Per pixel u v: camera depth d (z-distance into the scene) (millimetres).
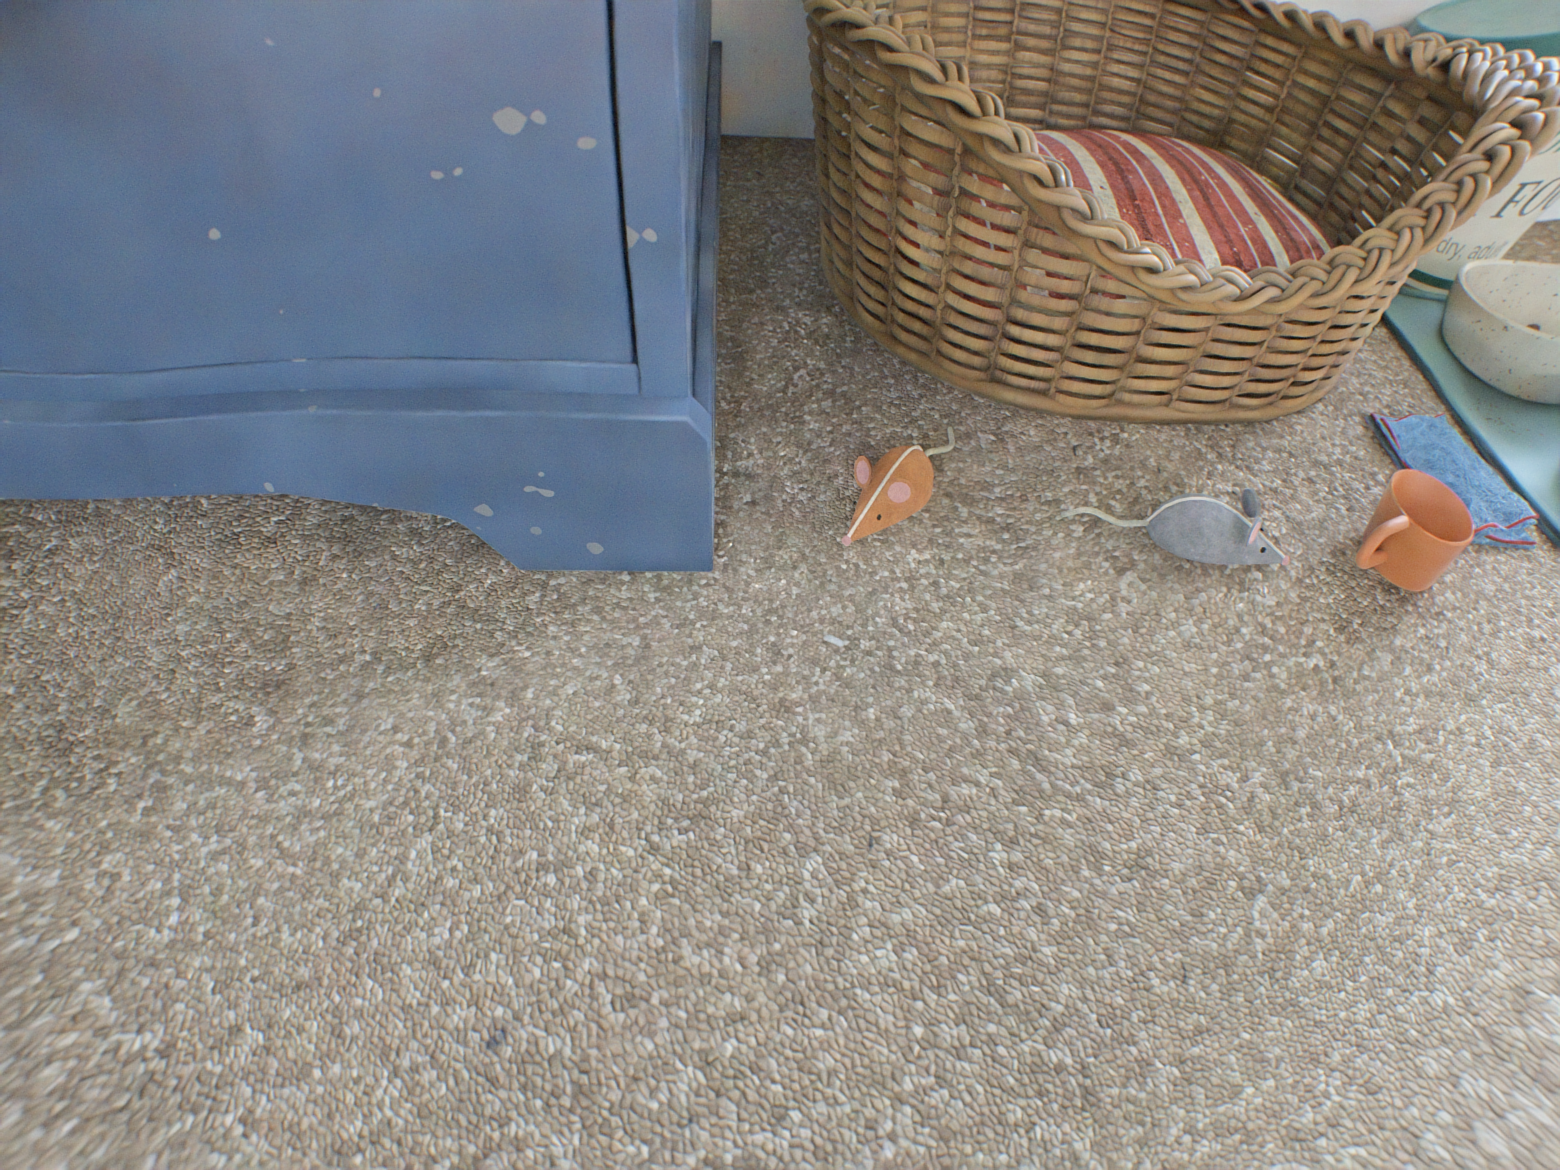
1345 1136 232
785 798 298
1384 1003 259
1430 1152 232
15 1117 219
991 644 349
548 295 278
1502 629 375
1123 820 302
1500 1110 241
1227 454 441
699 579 361
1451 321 530
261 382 295
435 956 256
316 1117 220
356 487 318
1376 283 397
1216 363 420
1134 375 431
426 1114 226
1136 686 340
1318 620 370
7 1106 220
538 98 232
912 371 471
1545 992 265
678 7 218
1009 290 405
